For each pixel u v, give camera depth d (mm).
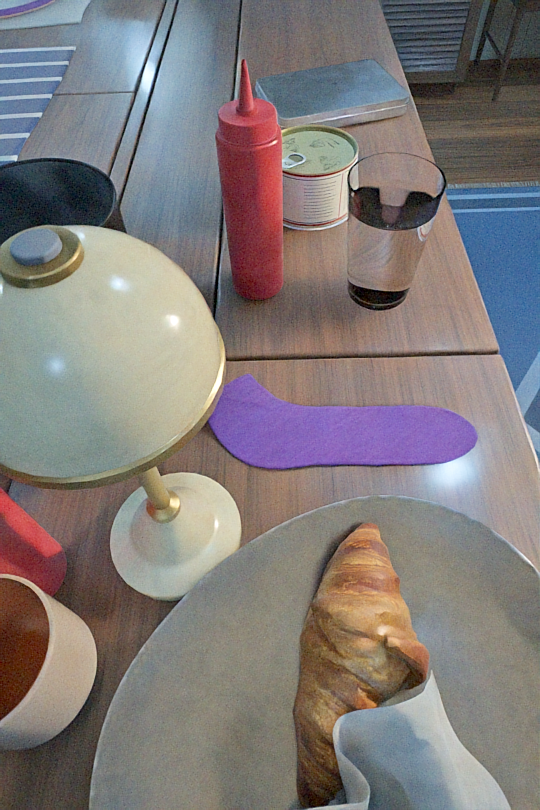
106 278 172
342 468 405
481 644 325
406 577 350
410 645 276
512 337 1643
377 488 394
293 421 429
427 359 467
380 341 481
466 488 392
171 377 181
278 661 324
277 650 327
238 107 390
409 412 431
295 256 557
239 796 285
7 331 163
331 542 358
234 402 438
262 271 489
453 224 580
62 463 179
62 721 292
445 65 2462
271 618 336
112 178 659
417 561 354
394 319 497
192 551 343
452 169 2224
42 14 1002
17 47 917
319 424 427
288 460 408
